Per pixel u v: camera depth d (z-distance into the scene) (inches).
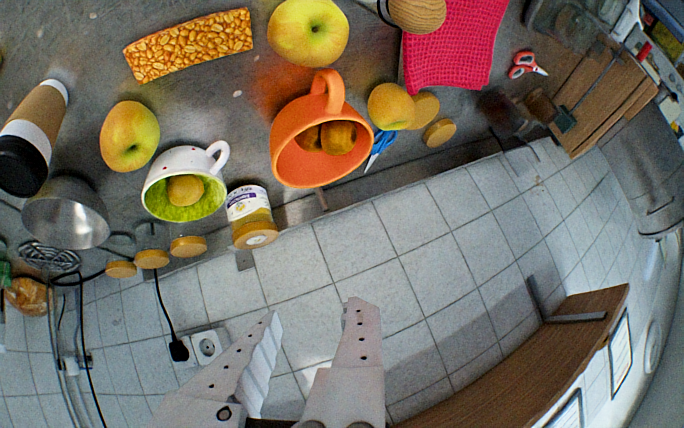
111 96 5.50
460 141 21.53
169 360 15.34
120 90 5.58
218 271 18.69
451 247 19.28
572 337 10.26
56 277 11.93
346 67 9.70
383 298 17.85
